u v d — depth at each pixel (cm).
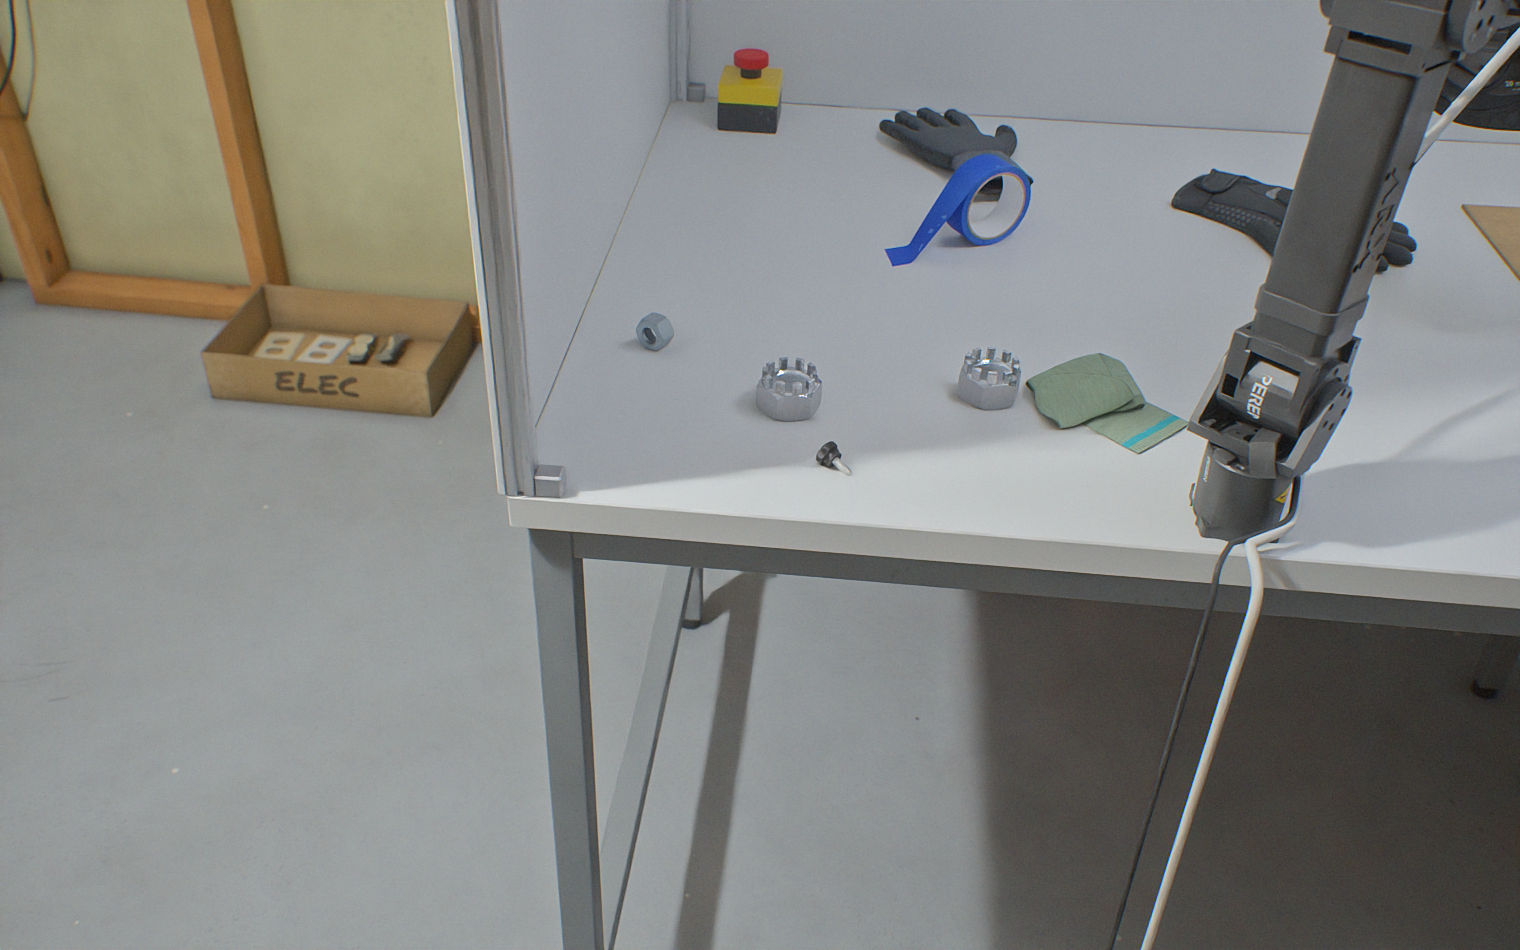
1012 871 175.0
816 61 161.2
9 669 198.4
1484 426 110.1
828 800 183.4
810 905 169.6
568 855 122.4
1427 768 192.7
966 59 159.6
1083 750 192.7
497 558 222.6
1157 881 174.7
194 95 264.2
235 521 228.1
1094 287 127.8
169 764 184.8
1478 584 95.1
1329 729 198.1
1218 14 154.5
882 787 185.6
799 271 128.3
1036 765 190.0
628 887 170.8
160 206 279.0
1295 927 170.0
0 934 163.1
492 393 92.6
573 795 117.6
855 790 185.0
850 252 132.0
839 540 97.6
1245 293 127.8
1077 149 155.5
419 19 250.8
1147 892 173.3
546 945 163.7
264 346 272.8
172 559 219.5
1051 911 170.3
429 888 169.7
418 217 274.3
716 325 119.3
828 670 203.9
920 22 157.6
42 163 276.2
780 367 108.9
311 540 224.7
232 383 255.6
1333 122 82.4
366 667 201.0
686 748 190.1
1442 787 189.9
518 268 88.3
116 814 177.7
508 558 222.7
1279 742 195.5
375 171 269.4
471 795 181.9
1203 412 96.2
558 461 101.5
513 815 179.4
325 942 163.1
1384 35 77.9
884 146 154.3
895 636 210.7
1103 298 126.0
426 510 232.4
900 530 96.6
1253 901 172.9
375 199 272.9
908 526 96.5
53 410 252.9
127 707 193.0
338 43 255.1
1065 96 161.2
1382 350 119.7
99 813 177.8
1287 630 215.4
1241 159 154.5
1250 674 206.8
